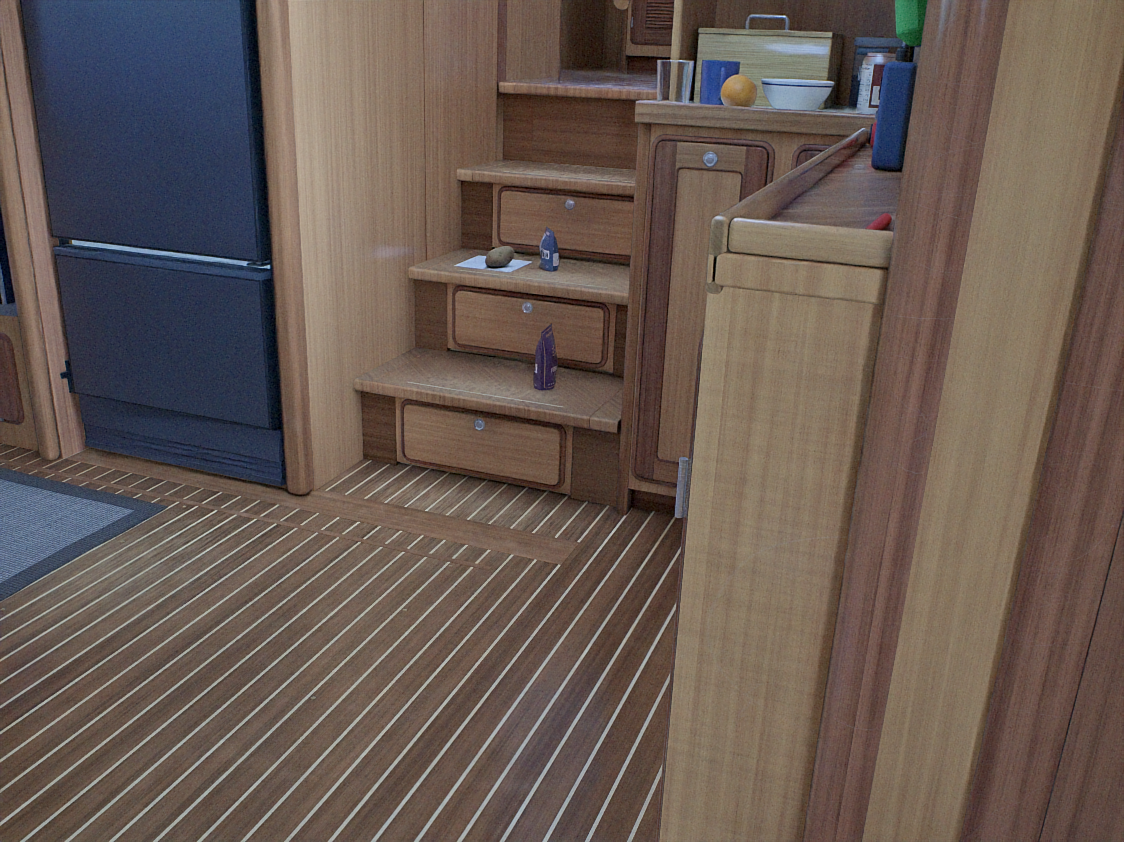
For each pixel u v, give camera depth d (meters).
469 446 2.548
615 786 1.541
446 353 2.819
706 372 0.681
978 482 0.620
